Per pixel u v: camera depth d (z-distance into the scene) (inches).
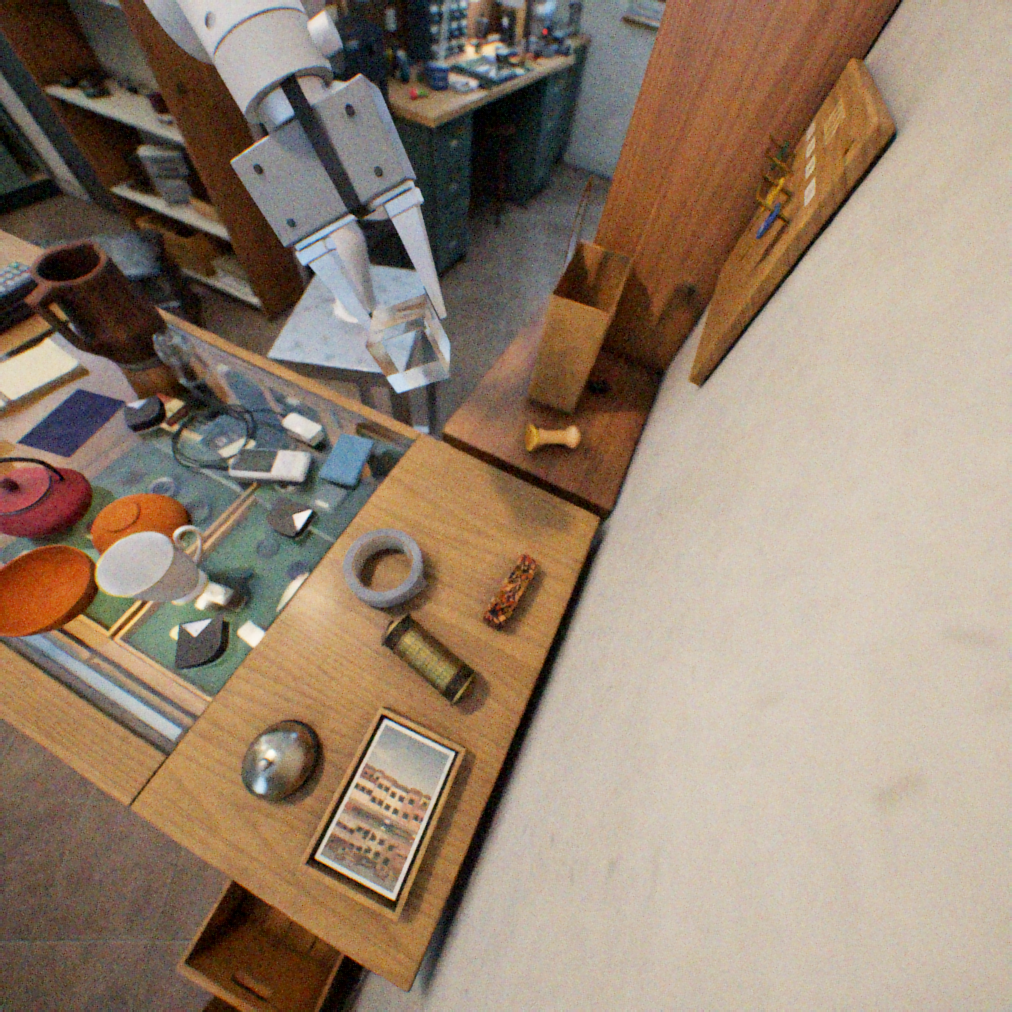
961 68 8.59
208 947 32.73
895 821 3.51
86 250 23.03
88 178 88.69
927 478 4.88
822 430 7.62
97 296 22.40
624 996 5.55
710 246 25.85
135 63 59.49
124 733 16.89
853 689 4.54
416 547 21.37
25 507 18.87
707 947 4.70
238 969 32.13
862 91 12.58
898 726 3.88
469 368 82.55
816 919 3.73
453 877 16.03
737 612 7.59
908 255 7.41
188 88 51.66
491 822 18.26
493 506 25.33
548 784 13.29
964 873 2.92
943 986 2.73
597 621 17.57
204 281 80.63
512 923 10.50
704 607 8.94
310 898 15.10
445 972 13.87
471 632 21.22
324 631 20.22
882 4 15.92
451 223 87.19
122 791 15.90
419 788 16.81
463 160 80.07
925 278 6.63
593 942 6.84
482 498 25.51
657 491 18.17
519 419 30.39
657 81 20.78
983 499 4.09
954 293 5.82
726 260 26.08
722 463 11.98
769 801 4.89
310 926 14.70
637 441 31.05
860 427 6.57
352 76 56.65
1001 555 3.69
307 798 16.69
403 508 24.40
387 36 74.56
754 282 14.97
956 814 3.13
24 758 41.94
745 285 16.24
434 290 13.88
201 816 15.88
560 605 22.64
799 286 12.42
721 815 5.53
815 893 3.86
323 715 18.34
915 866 3.22
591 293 30.13
